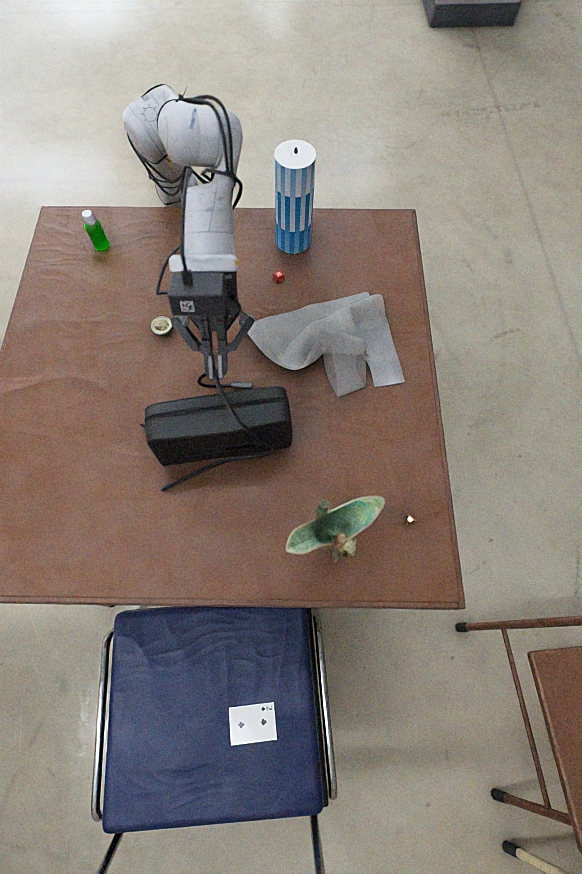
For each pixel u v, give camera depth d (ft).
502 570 4.787
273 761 2.893
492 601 4.673
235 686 3.050
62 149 7.163
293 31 8.318
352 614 4.627
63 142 7.223
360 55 8.053
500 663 4.460
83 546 2.552
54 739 4.226
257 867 3.880
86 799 4.056
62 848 3.928
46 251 3.344
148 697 3.026
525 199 6.762
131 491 2.670
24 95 7.650
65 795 4.067
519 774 4.124
